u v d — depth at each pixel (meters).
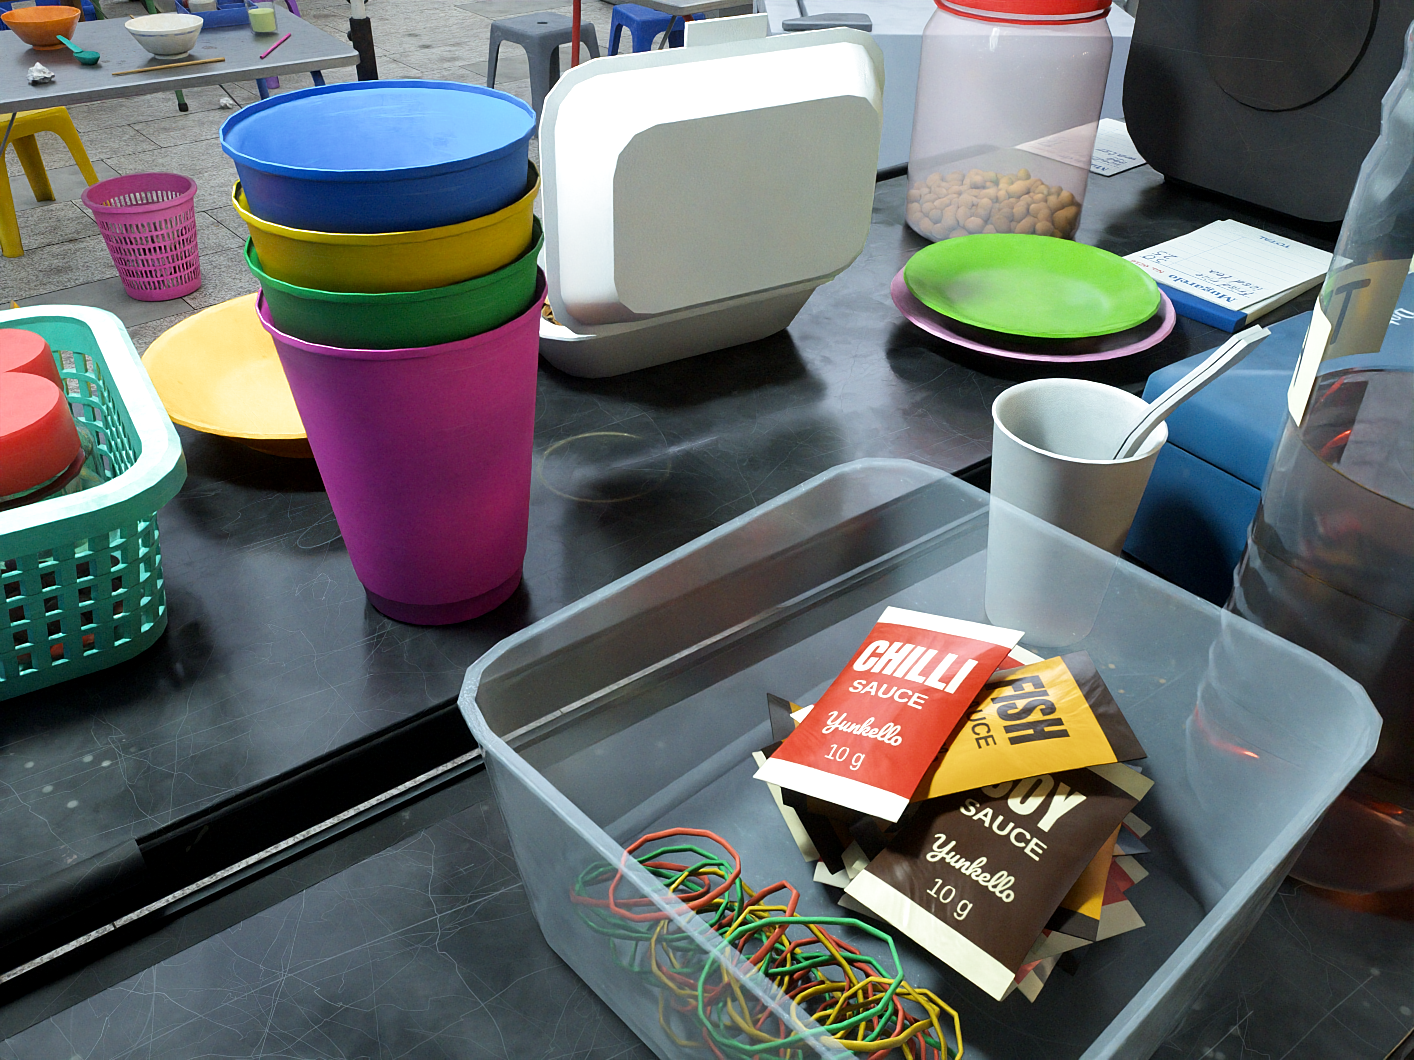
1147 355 0.647
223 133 0.371
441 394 0.388
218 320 0.604
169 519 0.510
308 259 0.361
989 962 0.293
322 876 0.394
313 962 0.335
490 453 0.414
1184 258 0.734
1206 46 0.781
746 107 0.516
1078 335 0.603
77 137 3.093
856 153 0.558
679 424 0.580
